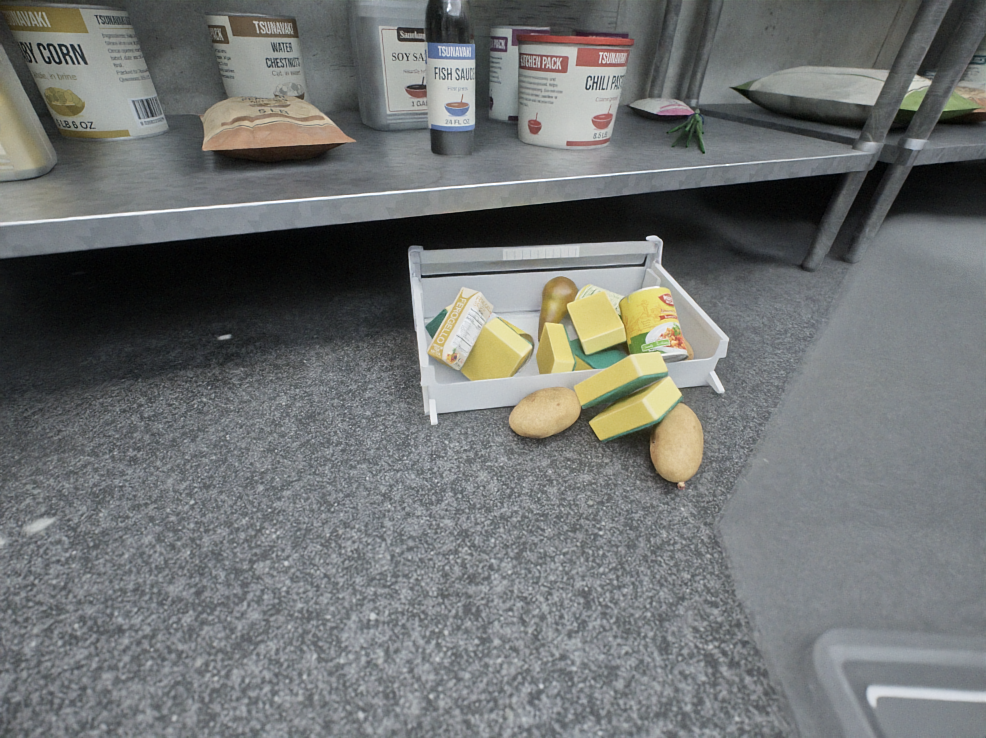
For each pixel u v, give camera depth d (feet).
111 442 1.834
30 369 2.192
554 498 1.687
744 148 2.887
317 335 2.518
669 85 4.732
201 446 1.834
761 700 1.190
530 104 2.620
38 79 2.274
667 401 1.730
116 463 1.749
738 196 5.088
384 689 1.182
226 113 2.099
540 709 1.158
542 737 1.112
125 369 2.217
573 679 1.215
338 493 1.672
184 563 1.437
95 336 2.437
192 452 1.807
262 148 1.978
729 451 1.911
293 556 1.468
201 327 2.544
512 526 1.585
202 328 2.536
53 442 1.824
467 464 1.805
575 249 2.511
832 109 3.805
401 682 1.196
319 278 3.086
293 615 1.322
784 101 4.095
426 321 2.610
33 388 2.082
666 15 4.113
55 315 2.593
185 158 2.189
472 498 1.674
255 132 2.004
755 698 1.194
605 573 1.458
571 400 1.890
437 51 2.114
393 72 2.762
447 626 1.312
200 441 1.855
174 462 1.763
